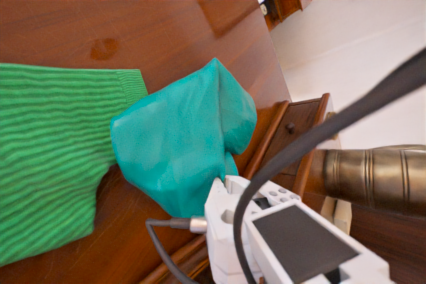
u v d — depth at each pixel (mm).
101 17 142
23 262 108
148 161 132
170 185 138
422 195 187
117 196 147
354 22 999
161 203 142
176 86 161
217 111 181
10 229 97
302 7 849
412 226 296
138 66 163
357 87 719
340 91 764
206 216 102
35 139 100
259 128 325
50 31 120
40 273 113
